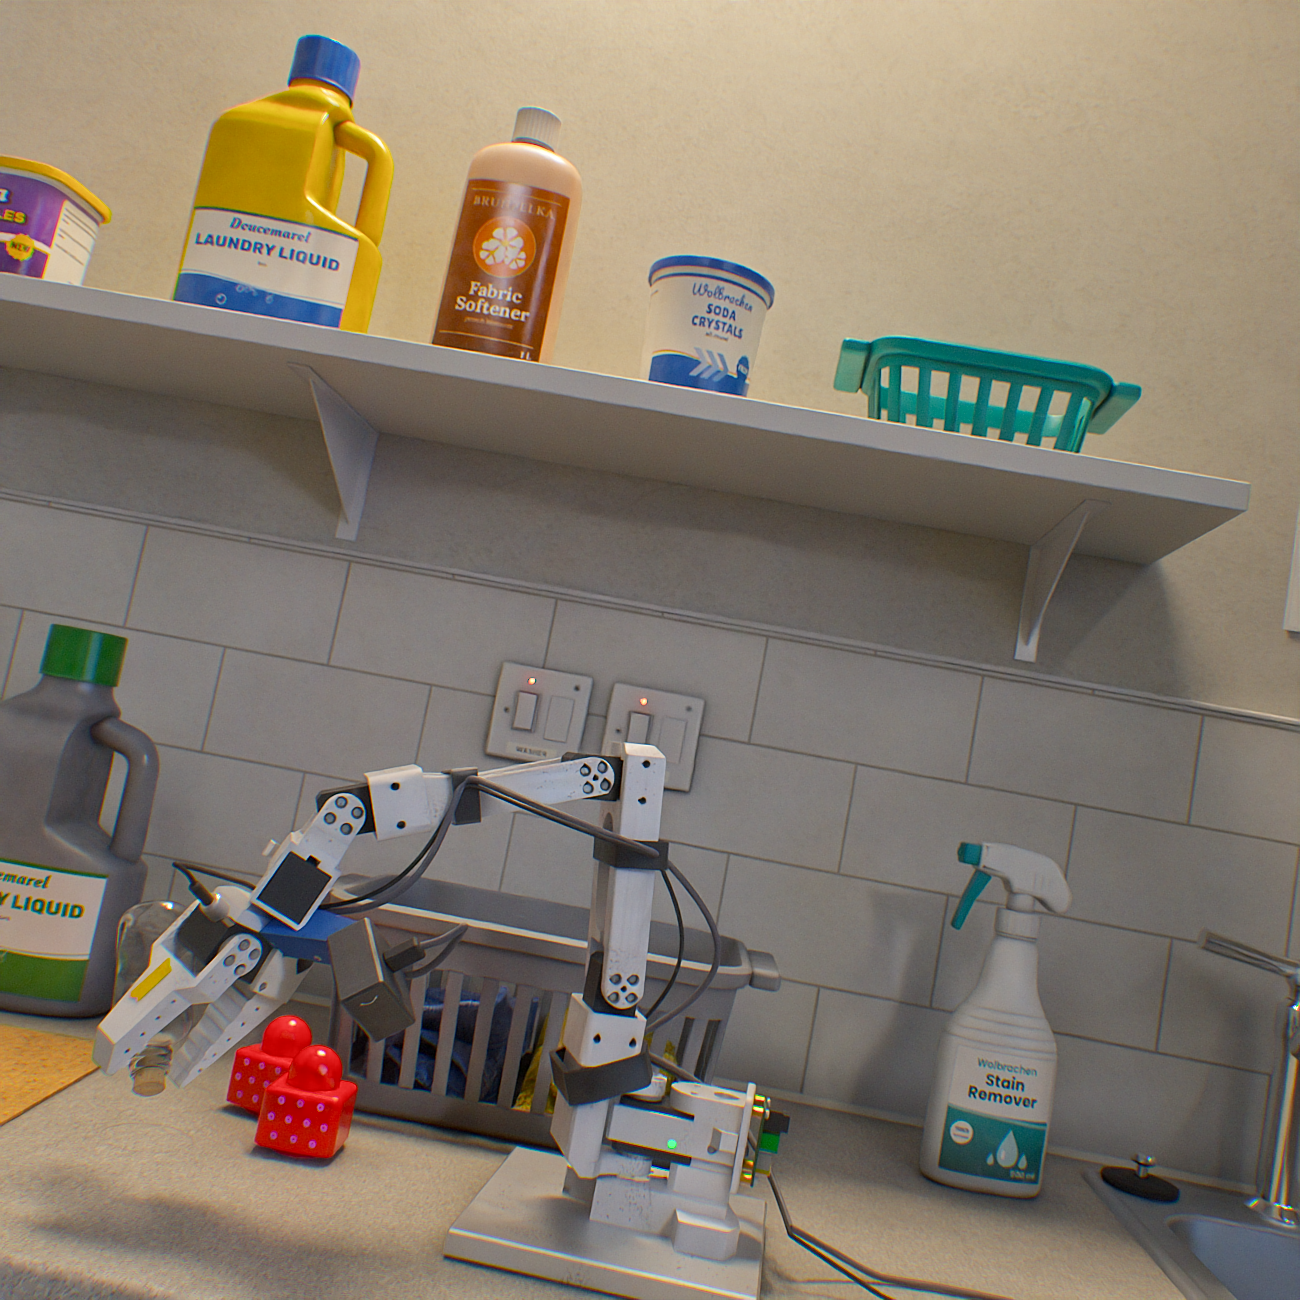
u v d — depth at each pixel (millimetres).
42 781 979
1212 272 1240
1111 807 1174
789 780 1189
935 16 1283
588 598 1218
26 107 1312
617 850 718
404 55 1301
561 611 1217
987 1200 952
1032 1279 798
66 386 1274
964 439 987
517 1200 724
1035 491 1026
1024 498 1053
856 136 1271
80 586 1239
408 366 1012
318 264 1110
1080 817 1174
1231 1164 1134
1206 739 1178
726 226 1266
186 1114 809
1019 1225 905
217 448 1260
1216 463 1218
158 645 1229
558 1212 717
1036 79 1271
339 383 1097
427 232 1278
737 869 1182
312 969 1187
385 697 1214
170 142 1301
